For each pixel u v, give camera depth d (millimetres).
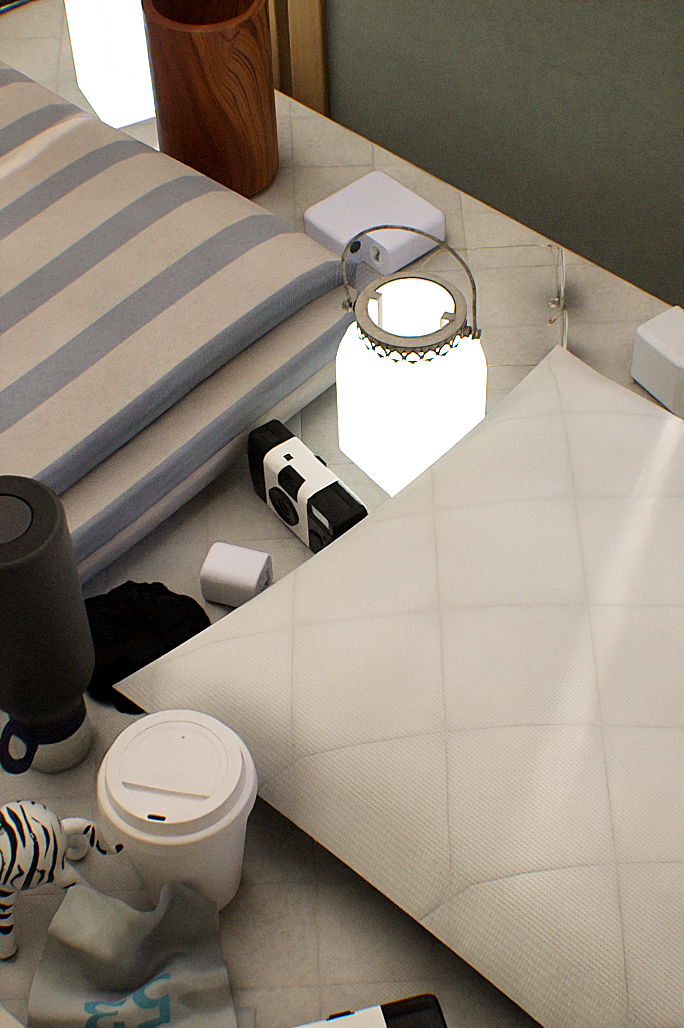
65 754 1211
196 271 1406
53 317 1376
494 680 1116
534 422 1280
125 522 1295
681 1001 993
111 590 1306
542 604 1155
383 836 1090
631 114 1609
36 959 1136
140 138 1659
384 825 1088
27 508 1076
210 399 1349
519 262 1539
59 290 1395
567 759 1080
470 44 1642
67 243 1429
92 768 1225
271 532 1355
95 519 1273
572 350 1470
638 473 1230
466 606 1158
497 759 1084
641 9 1531
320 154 1638
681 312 1413
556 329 1486
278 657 1156
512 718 1099
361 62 1718
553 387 1319
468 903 1059
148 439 1325
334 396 1443
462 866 1061
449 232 1566
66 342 1358
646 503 1211
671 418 1291
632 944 1012
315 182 1613
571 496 1216
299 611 1180
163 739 1087
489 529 1202
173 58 1488
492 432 1280
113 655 1253
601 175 1671
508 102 1666
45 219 1448
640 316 1494
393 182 1562
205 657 1176
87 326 1368
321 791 1114
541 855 1048
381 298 1304
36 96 1556
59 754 1208
